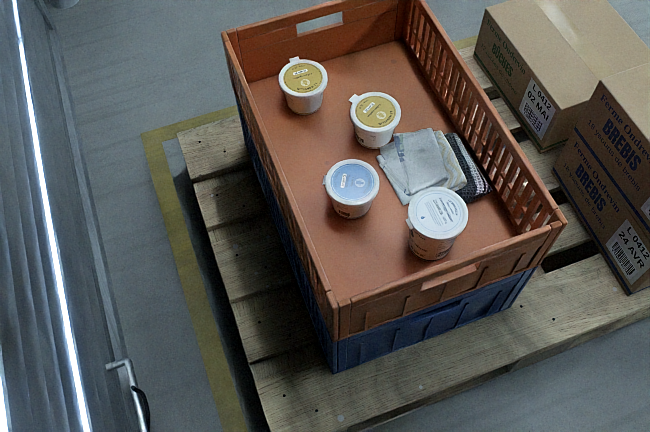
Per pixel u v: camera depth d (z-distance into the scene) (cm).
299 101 123.2
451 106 124.3
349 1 122.7
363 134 119.5
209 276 151.1
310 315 128.2
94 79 181.9
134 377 125.8
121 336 141.0
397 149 122.2
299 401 122.3
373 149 123.5
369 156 122.7
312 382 124.1
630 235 124.2
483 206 117.0
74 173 158.1
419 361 125.9
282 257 137.4
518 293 122.7
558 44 144.3
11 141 118.2
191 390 137.8
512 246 97.1
